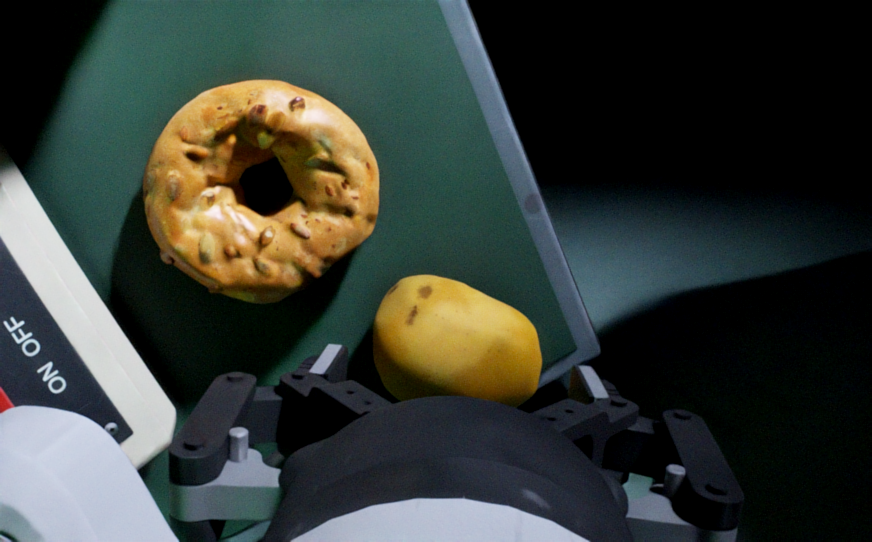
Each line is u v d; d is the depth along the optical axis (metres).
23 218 0.235
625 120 0.803
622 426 0.207
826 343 0.322
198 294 0.291
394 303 0.286
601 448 0.199
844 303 0.342
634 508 0.167
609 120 0.832
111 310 0.284
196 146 0.252
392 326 0.279
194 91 0.269
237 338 0.300
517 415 0.136
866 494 0.239
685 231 0.487
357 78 0.283
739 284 0.398
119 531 0.091
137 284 0.284
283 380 0.214
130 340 0.289
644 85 0.733
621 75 0.769
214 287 0.266
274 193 0.287
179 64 0.265
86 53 0.255
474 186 0.308
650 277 0.449
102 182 0.270
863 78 0.449
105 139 0.266
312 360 0.250
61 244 0.258
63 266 0.250
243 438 0.174
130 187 0.273
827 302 0.349
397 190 0.300
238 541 0.330
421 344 0.274
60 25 0.250
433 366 0.275
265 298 0.275
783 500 0.255
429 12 0.283
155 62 0.263
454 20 0.288
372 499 0.102
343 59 0.280
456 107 0.296
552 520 0.100
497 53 1.034
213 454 0.163
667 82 0.689
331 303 0.306
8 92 0.252
